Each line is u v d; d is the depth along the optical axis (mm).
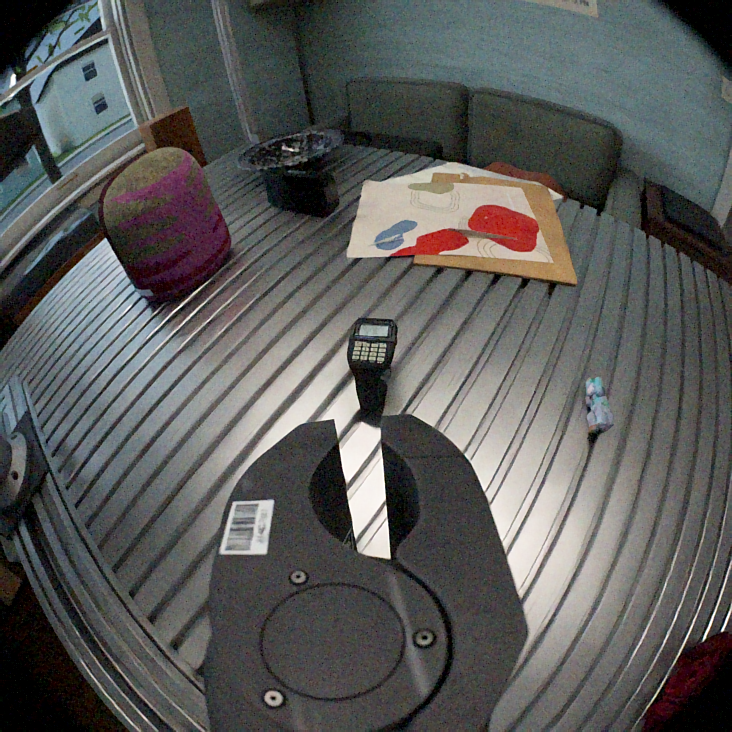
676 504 233
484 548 69
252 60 1304
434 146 1012
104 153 1046
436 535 74
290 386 359
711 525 206
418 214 510
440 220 491
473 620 53
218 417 346
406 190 564
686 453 259
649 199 904
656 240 459
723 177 725
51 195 922
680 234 794
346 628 54
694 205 862
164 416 352
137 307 470
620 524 238
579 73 891
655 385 310
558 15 713
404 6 1019
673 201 864
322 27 1290
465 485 89
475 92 1017
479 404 326
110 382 396
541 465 296
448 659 54
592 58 795
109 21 610
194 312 444
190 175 382
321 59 1482
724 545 187
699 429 272
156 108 1075
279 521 82
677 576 191
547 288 407
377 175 613
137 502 294
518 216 491
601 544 233
